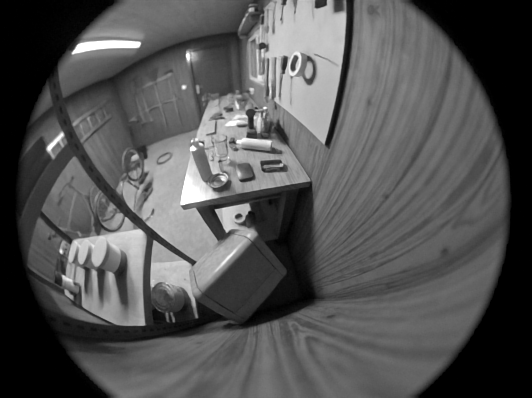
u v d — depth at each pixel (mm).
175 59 1565
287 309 738
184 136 2896
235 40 1607
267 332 328
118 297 249
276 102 859
